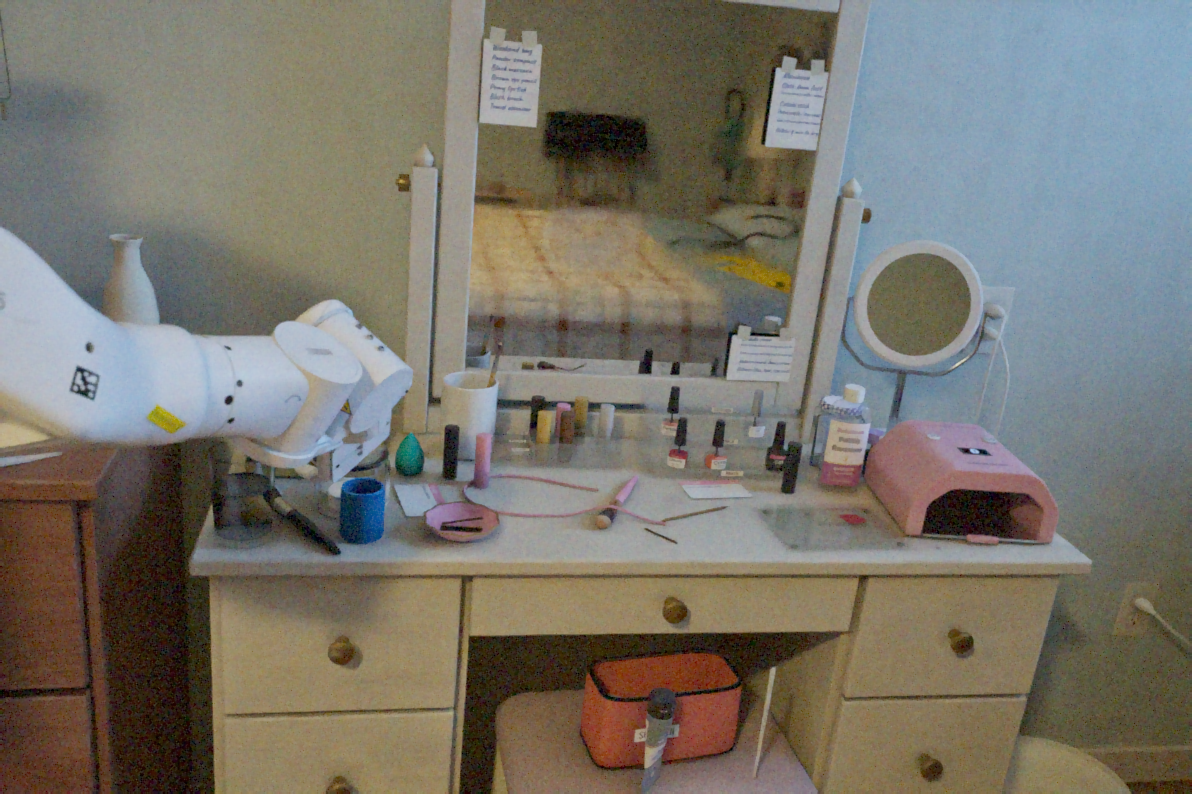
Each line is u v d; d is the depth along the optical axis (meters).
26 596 1.109
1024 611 1.376
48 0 1.342
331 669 1.226
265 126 1.438
